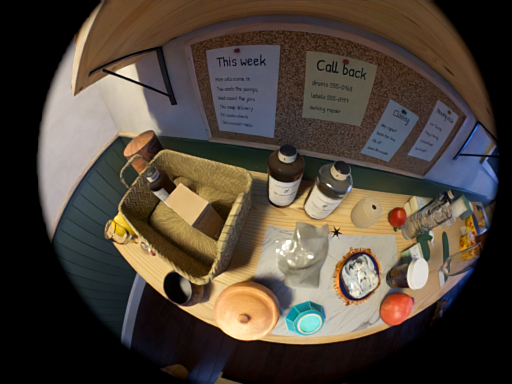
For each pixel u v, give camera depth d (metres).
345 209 0.319
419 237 0.200
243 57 0.188
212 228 0.230
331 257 0.235
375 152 0.260
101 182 0.394
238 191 0.321
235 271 0.221
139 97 0.295
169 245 0.209
